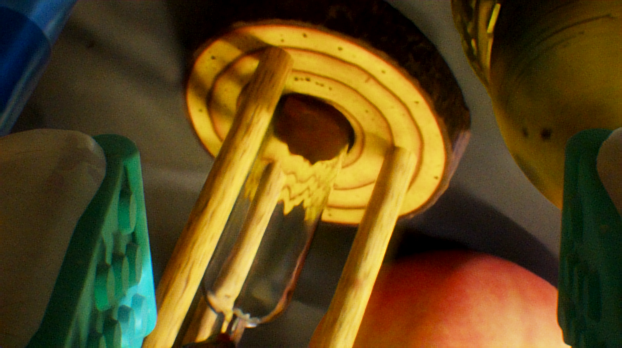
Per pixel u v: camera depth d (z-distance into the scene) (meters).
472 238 0.454
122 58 0.441
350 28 0.388
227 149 0.376
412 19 0.398
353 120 0.407
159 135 0.461
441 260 0.436
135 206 0.107
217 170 0.372
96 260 0.098
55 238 0.098
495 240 0.452
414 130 0.403
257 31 0.395
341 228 0.468
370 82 0.395
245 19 0.395
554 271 0.455
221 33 0.400
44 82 0.458
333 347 0.370
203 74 0.413
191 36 0.426
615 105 0.321
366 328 0.424
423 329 0.416
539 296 0.432
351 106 0.404
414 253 0.449
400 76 0.391
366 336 0.422
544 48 0.328
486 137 0.422
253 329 0.521
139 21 0.428
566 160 0.107
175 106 0.449
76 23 0.435
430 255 0.441
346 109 0.405
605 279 0.095
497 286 0.427
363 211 0.432
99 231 0.100
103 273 0.098
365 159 0.417
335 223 0.440
